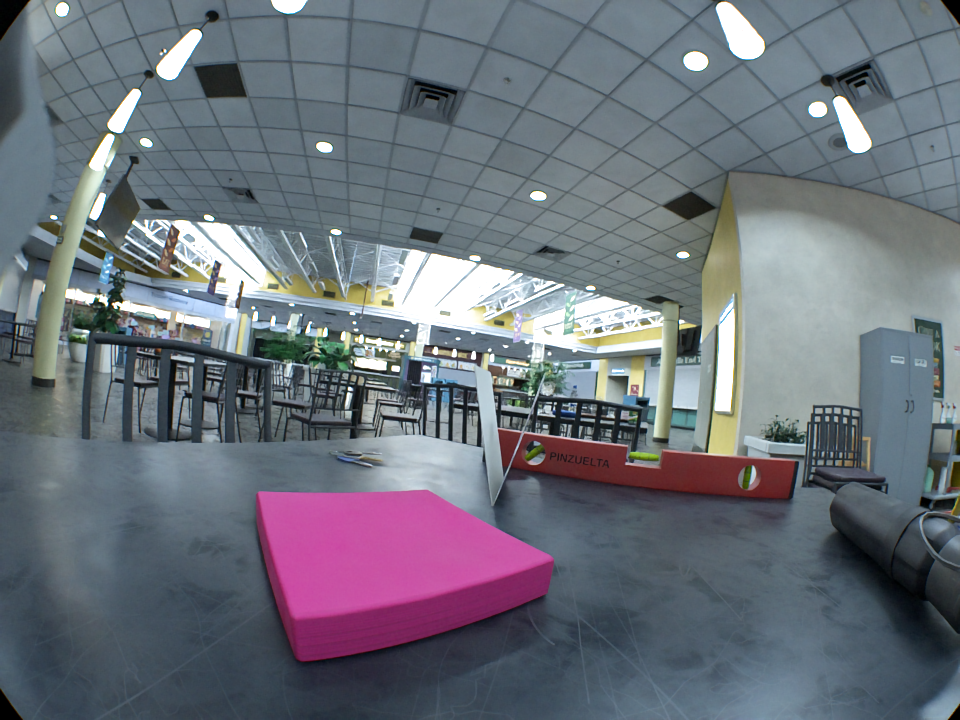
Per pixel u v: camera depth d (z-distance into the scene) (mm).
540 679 94
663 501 352
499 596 137
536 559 157
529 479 428
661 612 137
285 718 55
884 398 1858
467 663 102
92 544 81
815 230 2632
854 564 131
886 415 1826
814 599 112
